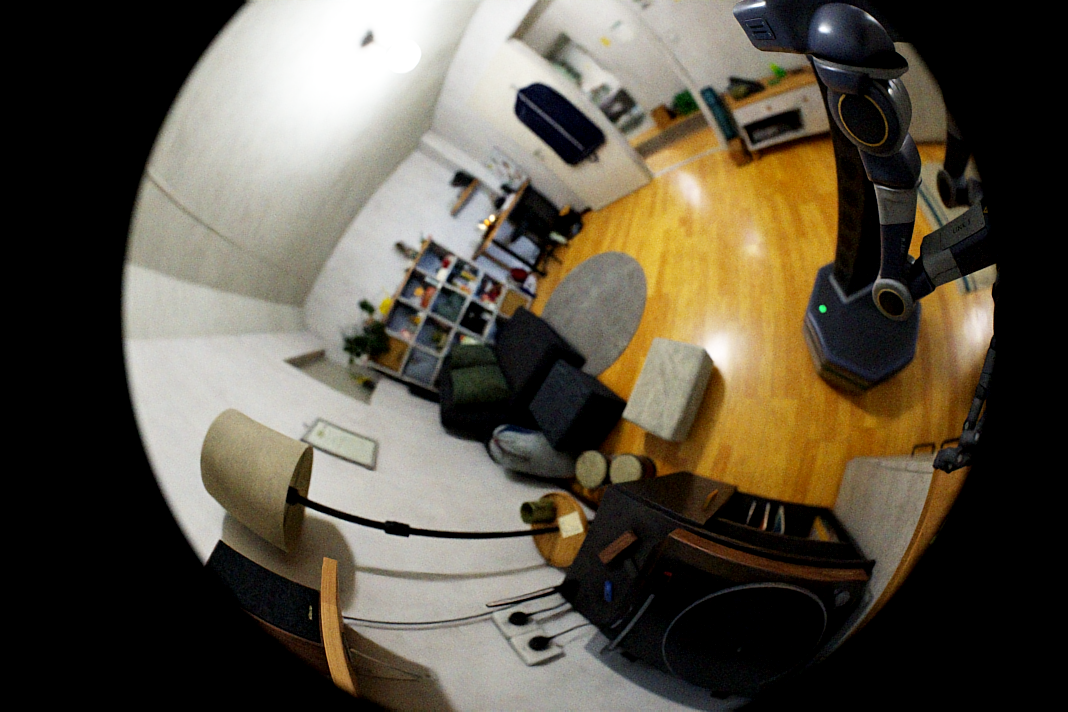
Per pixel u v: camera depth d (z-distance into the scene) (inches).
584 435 44.82
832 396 19.08
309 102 17.49
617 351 59.63
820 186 29.16
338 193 52.60
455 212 107.24
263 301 33.25
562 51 146.03
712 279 47.27
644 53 71.54
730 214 49.49
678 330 48.91
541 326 69.36
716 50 30.70
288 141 19.16
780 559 5.05
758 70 29.11
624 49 72.85
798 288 30.28
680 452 35.26
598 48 76.19
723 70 35.37
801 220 32.63
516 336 76.43
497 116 73.74
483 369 67.42
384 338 71.20
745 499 20.31
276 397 19.69
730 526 12.13
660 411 33.52
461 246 109.03
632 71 83.83
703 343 42.74
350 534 10.33
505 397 60.49
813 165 31.03
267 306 35.28
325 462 17.58
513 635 6.47
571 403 43.79
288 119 15.28
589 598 11.57
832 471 13.62
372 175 68.72
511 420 61.91
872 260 11.18
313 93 16.67
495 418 59.50
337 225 63.81
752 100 31.73
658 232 68.97
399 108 52.06
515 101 65.03
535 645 5.47
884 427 9.03
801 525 11.52
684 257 56.60
